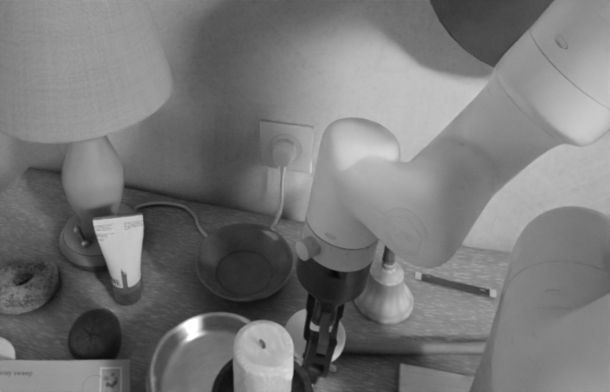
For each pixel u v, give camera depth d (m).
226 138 0.790
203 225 0.773
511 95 0.326
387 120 0.708
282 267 0.671
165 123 0.812
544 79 0.303
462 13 0.557
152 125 0.821
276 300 0.639
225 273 0.676
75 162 0.660
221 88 0.763
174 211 0.803
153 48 0.618
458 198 0.375
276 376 0.282
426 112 0.688
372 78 0.694
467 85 0.661
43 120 0.536
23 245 0.723
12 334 0.579
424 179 0.383
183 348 0.545
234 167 0.804
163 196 0.838
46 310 0.616
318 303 0.474
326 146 0.440
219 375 0.328
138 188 0.875
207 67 0.758
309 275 0.470
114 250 0.608
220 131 0.789
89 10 0.540
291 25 0.701
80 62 0.538
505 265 0.680
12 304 0.595
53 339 0.576
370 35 0.675
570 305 0.272
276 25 0.707
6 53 0.540
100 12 0.548
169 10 0.745
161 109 0.806
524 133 0.400
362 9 0.667
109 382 0.495
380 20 0.665
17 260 0.695
